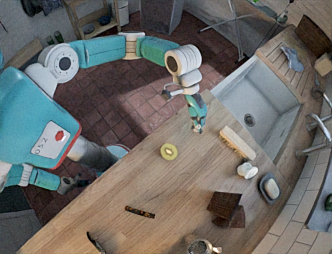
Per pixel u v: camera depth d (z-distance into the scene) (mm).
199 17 2155
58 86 1512
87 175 1283
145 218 446
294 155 583
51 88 238
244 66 755
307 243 264
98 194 449
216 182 508
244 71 815
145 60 1745
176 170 505
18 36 979
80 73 1595
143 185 478
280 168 553
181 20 2107
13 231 643
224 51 1978
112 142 1408
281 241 364
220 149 546
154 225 442
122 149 1250
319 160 486
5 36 824
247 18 1577
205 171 515
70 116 358
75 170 1278
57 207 1138
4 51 936
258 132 875
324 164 438
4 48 911
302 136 624
